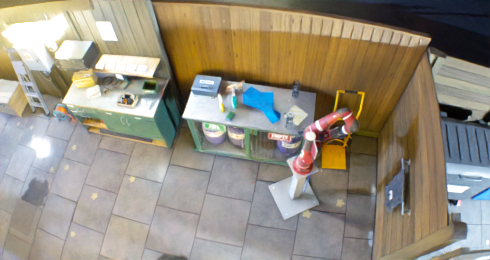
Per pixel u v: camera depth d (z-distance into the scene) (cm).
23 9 202.2
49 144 446.3
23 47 348.5
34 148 442.7
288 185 405.4
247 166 422.6
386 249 306.9
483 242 339.9
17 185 407.0
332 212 385.4
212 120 352.4
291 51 330.8
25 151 439.9
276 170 418.5
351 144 434.6
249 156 415.6
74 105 379.5
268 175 415.1
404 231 270.7
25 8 201.1
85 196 401.2
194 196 402.1
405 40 280.6
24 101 477.5
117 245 366.0
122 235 373.4
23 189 403.7
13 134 458.3
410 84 322.6
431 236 211.0
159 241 370.4
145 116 364.5
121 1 288.9
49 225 375.7
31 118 474.9
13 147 444.2
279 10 285.9
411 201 271.3
